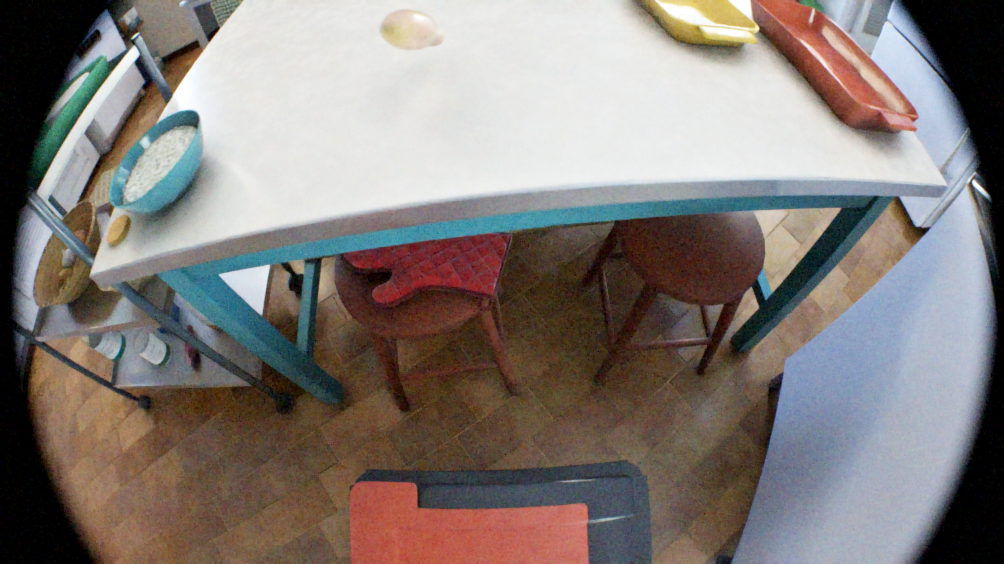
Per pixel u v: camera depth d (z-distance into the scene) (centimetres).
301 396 110.8
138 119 194.2
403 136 43.0
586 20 53.7
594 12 55.1
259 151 44.2
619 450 101.3
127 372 96.4
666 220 76.9
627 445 101.7
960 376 31.3
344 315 121.6
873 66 45.6
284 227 38.5
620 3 56.9
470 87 46.3
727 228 75.7
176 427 105.7
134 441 102.6
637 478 57.6
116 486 94.3
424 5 58.4
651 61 48.4
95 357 117.3
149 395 110.5
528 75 47.0
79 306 65.9
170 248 38.6
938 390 35.6
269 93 50.0
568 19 53.9
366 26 56.4
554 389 109.4
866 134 43.3
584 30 52.2
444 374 94.3
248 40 60.7
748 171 39.4
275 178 41.7
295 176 41.5
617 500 54.2
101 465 97.2
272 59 55.0
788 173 39.3
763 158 40.3
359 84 48.4
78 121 36.8
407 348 116.1
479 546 49.3
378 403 109.4
